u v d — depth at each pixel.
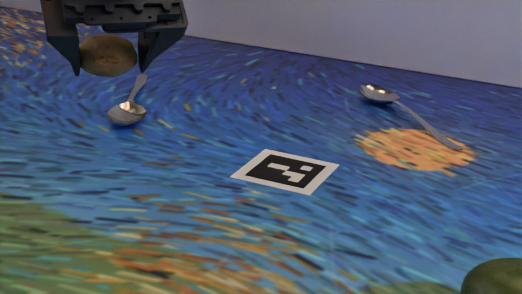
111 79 0.943
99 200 0.659
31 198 0.656
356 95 0.932
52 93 0.889
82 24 1.165
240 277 0.562
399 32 1.010
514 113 0.901
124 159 0.736
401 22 1.002
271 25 1.075
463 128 0.850
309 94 0.928
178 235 0.612
